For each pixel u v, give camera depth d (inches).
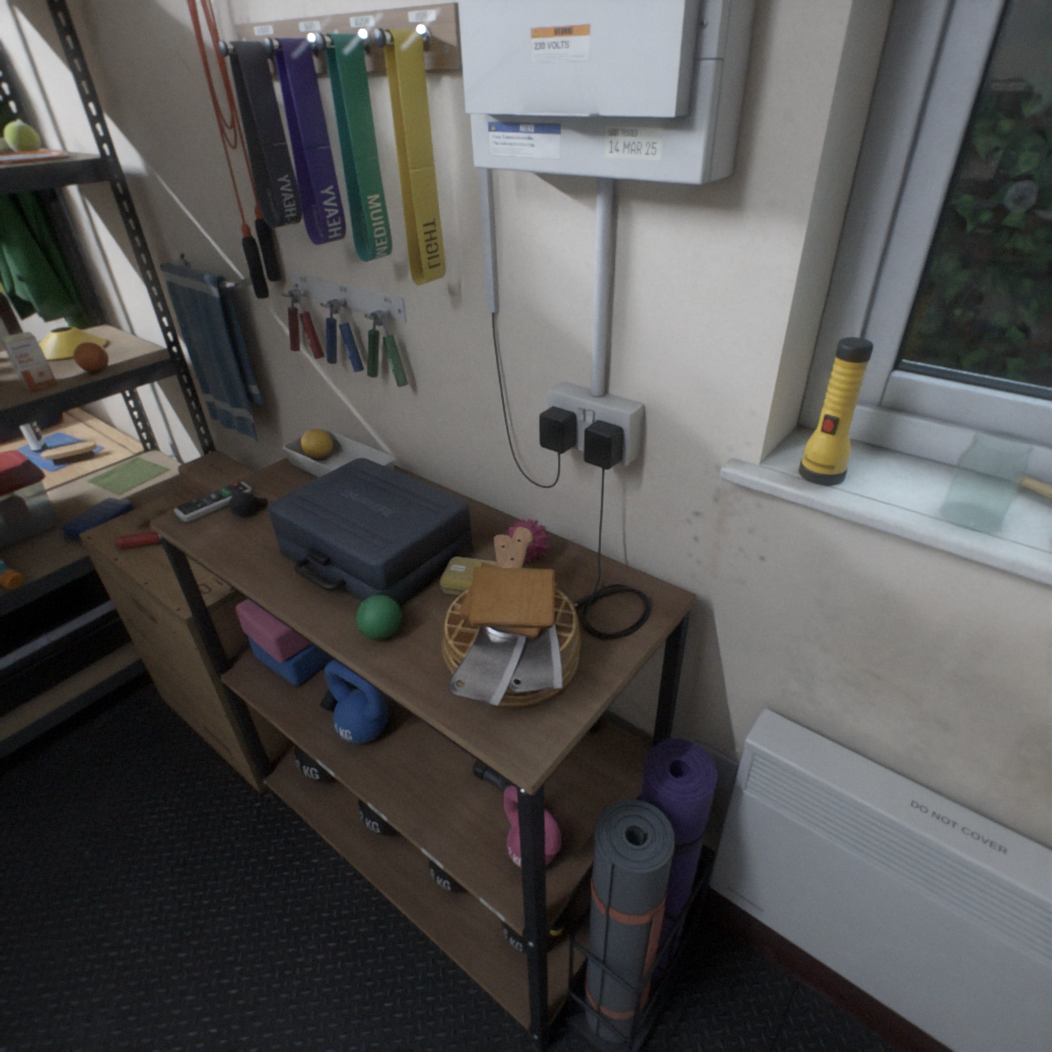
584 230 34.55
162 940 55.54
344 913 56.97
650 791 38.77
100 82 56.98
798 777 37.98
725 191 29.30
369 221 40.18
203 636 53.21
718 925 55.46
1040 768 32.63
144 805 65.90
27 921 57.06
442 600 39.37
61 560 66.44
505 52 28.11
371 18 35.82
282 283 53.94
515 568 33.45
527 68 27.83
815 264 30.64
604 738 49.21
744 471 33.93
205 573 57.86
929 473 33.31
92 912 57.55
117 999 52.06
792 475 33.64
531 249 37.17
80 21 54.57
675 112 25.01
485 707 32.70
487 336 42.40
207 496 48.58
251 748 61.34
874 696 36.74
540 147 30.43
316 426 61.23
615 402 37.45
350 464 45.51
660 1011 50.53
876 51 27.45
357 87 36.91
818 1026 49.50
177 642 58.30
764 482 33.26
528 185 35.38
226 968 53.68
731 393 33.64
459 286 41.90
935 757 36.11
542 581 32.92
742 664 41.81
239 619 53.94
